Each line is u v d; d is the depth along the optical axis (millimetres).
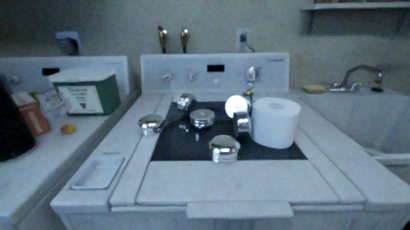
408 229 964
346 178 355
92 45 929
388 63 966
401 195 323
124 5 846
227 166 390
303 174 366
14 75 801
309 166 386
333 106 940
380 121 975
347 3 729
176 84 816
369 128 993
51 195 386
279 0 834
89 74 585
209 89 817
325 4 730
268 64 805
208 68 807
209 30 894
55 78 551
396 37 906
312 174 366
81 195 334
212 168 385
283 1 836
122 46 931
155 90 820
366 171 376
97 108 607
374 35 902
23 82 803
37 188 354
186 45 880
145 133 503
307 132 513
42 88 805
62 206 322
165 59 807
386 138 988
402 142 911
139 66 979
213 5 844
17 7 851
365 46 926
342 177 358
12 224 323
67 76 558
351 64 969
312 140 480
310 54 946
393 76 999
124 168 398
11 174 384
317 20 872
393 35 901
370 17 865
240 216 292
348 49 933
